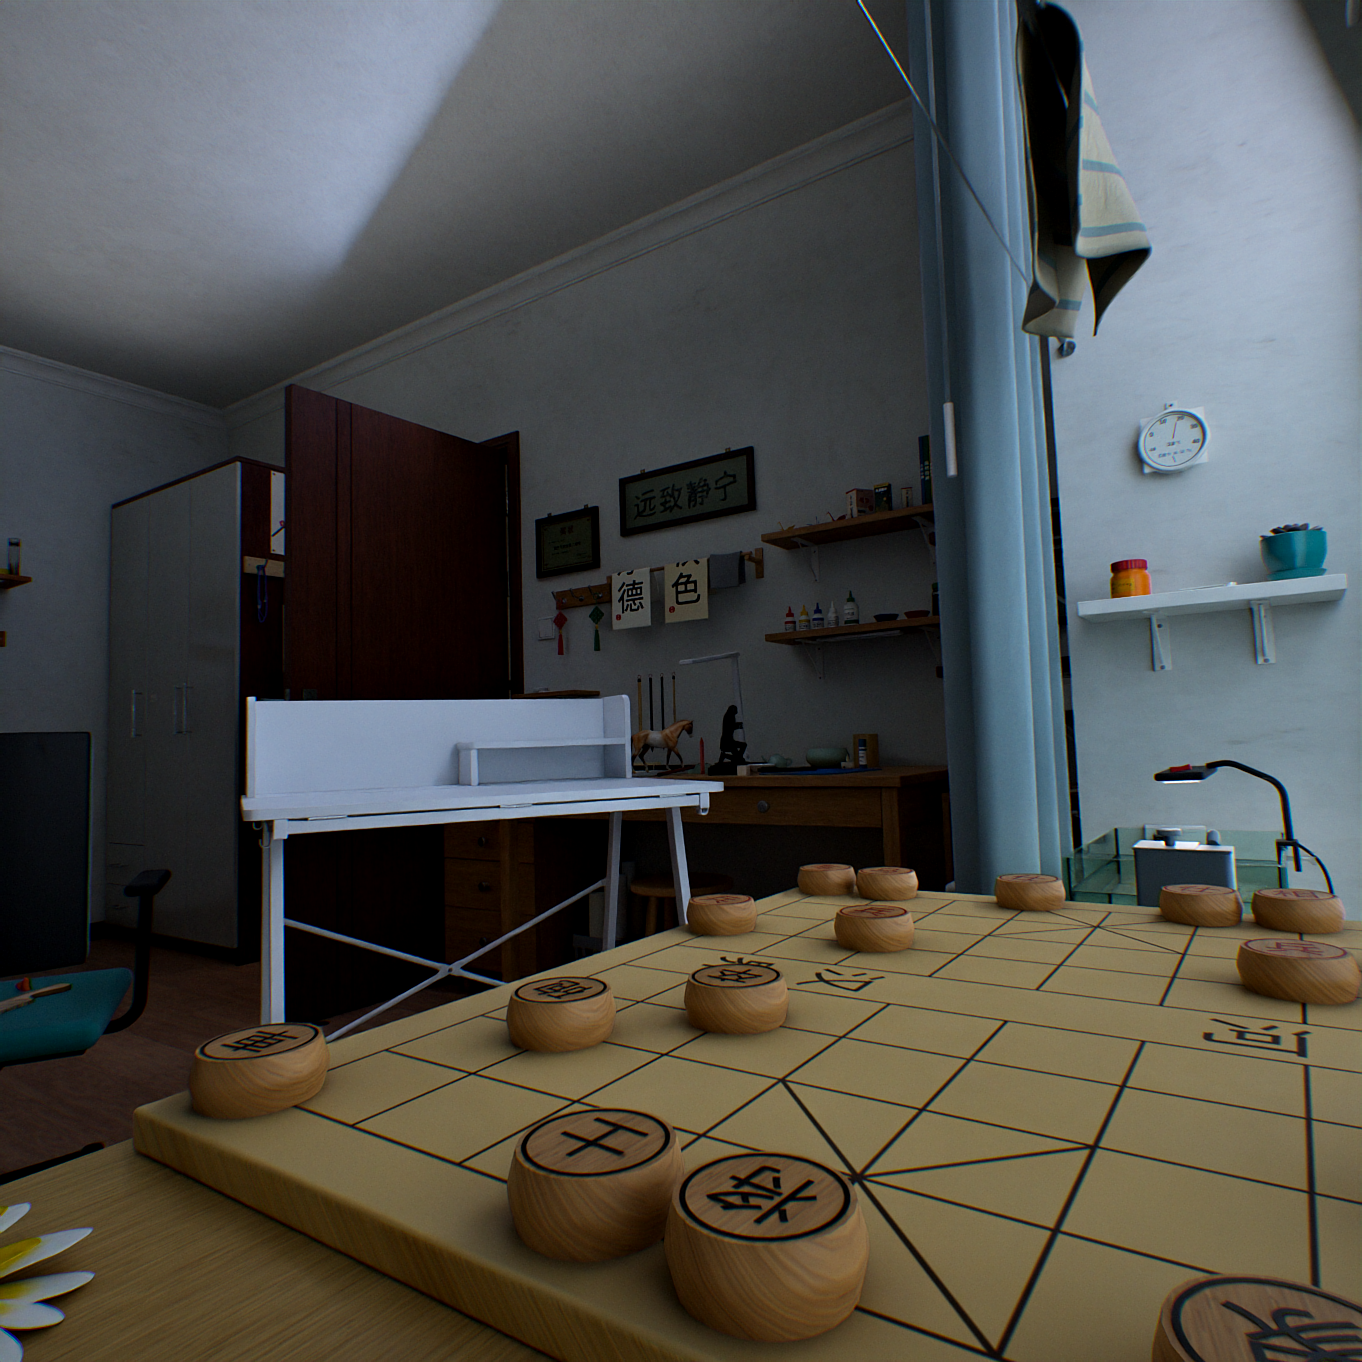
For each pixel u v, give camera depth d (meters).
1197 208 1.428
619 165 2.869
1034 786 1.329
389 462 3.148
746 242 2.991
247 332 3.918
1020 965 0.372
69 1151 1.907
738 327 2.993
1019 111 1.523
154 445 4.546
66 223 3.082
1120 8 1.508
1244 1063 0.256
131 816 4.079
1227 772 1.370
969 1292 0.156
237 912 3.562
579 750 2.154
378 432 3.120
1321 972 0.308
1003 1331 0.145
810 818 2.100
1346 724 1.289
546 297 3.518
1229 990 0.327
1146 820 1.430
